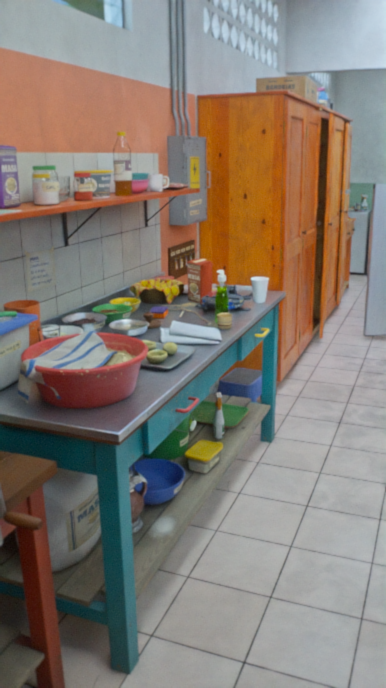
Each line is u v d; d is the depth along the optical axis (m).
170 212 3.508
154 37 3.126
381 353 4.956
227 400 3.442
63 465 1.732
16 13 2.116
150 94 3.150
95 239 2.784
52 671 1.732
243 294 3.175
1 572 1.995
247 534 2.584
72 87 2.488
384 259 5.111
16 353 1.912
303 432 3.546
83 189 2.274
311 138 4.294
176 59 3.405
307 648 1.962
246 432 3.016
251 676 1.857
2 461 1.604
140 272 3.249
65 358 1.841
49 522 1.926
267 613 2.123
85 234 2.700
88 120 2.627
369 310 5.231
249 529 2.619
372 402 3.964
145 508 2.365
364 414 3.780
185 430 2.757
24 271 2.318
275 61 5.486
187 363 2.114
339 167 5.604
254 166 3.726
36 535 1.596
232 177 3.797
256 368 4.101
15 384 1.935
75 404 1.722
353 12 5.328
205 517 2.713
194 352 2.234
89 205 2.206
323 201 5.286
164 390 1.869
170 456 2.743
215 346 2.302
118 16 2.887
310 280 4.758
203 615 2.119
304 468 3.132
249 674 1.864
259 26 4.893
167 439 2.707
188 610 2.144
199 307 2.911
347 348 5.099
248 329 2.636
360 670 1.868
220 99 3.687
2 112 2.108
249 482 3.004
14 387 1.909
